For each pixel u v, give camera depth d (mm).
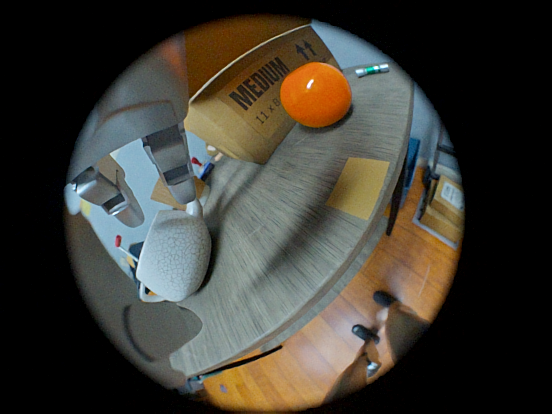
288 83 77
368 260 650
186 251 119
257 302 86
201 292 143
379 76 77
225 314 101
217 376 820
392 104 62
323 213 82
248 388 579
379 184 61
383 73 72
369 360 190
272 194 127
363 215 63
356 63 316
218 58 69
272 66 103
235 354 73
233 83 100
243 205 155
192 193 106
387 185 58
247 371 713
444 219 275
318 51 105
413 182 556
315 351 560
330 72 58
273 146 157
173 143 56
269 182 139
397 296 426
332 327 595
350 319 552
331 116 85
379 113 71
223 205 197
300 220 93
